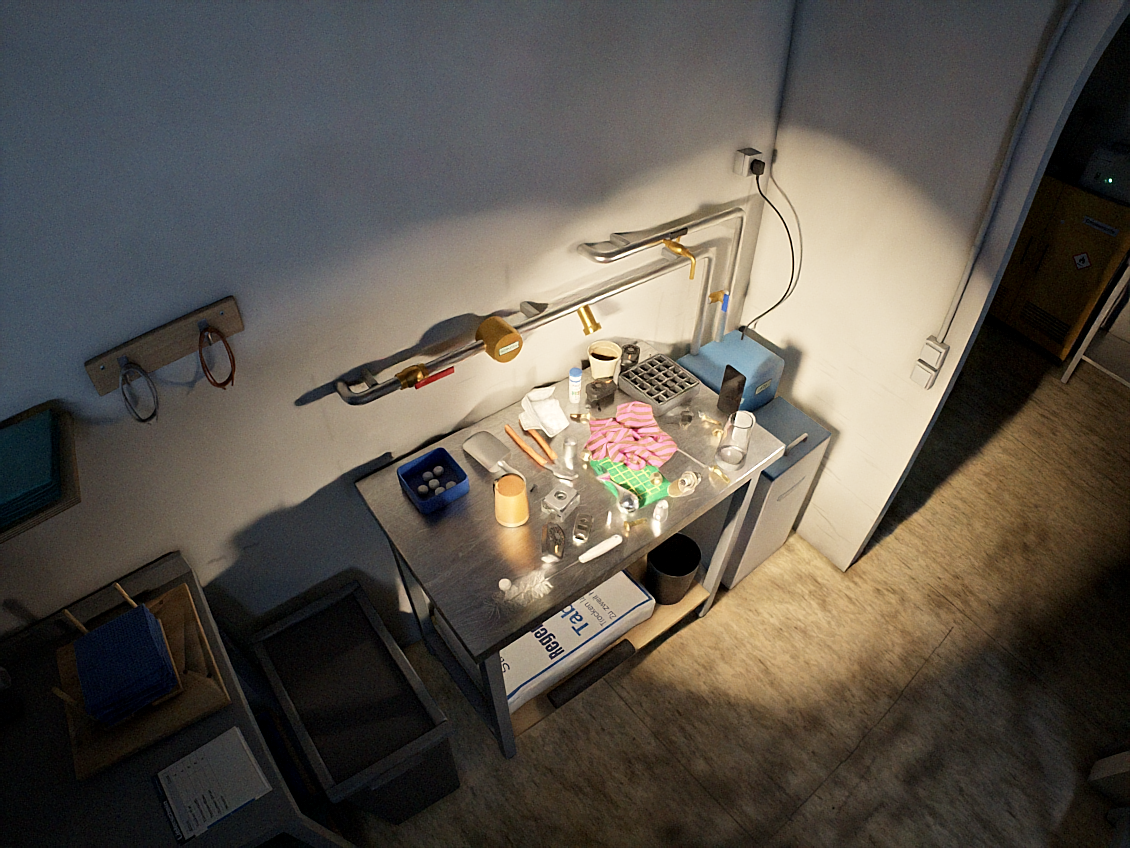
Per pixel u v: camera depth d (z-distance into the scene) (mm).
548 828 1643
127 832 851
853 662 2003
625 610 1866
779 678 1980
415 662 2043
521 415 1606
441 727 1315
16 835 835
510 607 1238
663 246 1708
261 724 1673
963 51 1148
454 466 1477
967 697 1852
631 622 1883
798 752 1783
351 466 1460
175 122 800
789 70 1571
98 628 1044
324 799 1520
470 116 1126
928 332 1595
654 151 1473
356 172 1055
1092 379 3178
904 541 2373
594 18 1143
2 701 998
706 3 1276
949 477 2620
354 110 981
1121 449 2726
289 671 1409
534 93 1177
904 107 1348
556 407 1590
